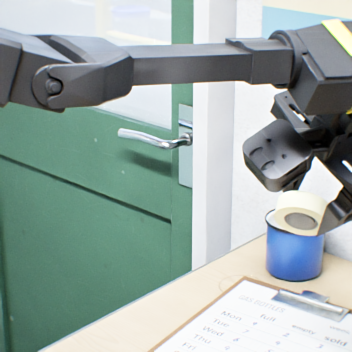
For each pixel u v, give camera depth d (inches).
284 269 46.10
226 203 56.16
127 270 66.99
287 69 24.75
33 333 79.45
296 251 45.52
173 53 23.50
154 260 64.37
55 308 75.67
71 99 20.94
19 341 81.64
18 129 71.03
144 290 66.21
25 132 70.46
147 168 61.22
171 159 59.23
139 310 43.48
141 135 56.95
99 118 63.38
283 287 45.73
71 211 69.98
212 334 41.05
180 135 57.66
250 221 53.28
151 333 41.44
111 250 67.70
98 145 64.34
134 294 67.22
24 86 20.57
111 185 64.59
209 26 50.30
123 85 22.19
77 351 39.97
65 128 66.57
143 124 60.29
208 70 23.73
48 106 21.02
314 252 45.84
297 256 45.62
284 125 27.82
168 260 63.25
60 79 20.64
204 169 53.70
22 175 73.47
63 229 71.47
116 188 64.27
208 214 54.97
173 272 62.38
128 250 66.21
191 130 56.81
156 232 63.31
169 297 44.73
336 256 49.17
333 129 28.43
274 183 27.19
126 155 62.42
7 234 77.80
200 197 54.64
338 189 47.93
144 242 64.59
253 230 53.31
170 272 63.47
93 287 70.79
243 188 52.92
